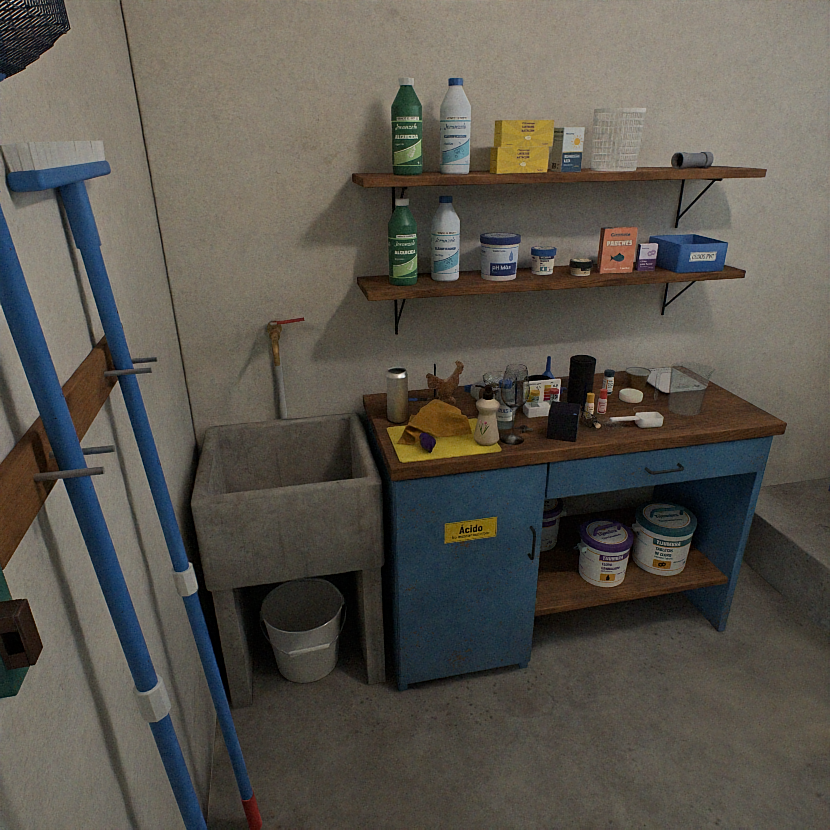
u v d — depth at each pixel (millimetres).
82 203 986
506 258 1901
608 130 1829
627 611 2407
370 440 2161
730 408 2038
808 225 2299
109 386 1103
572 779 1783
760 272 2334
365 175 1771
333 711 2000
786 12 1974
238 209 1854
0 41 634
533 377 2094
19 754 684
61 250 979
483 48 1825
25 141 876
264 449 2135
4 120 812
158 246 1798
